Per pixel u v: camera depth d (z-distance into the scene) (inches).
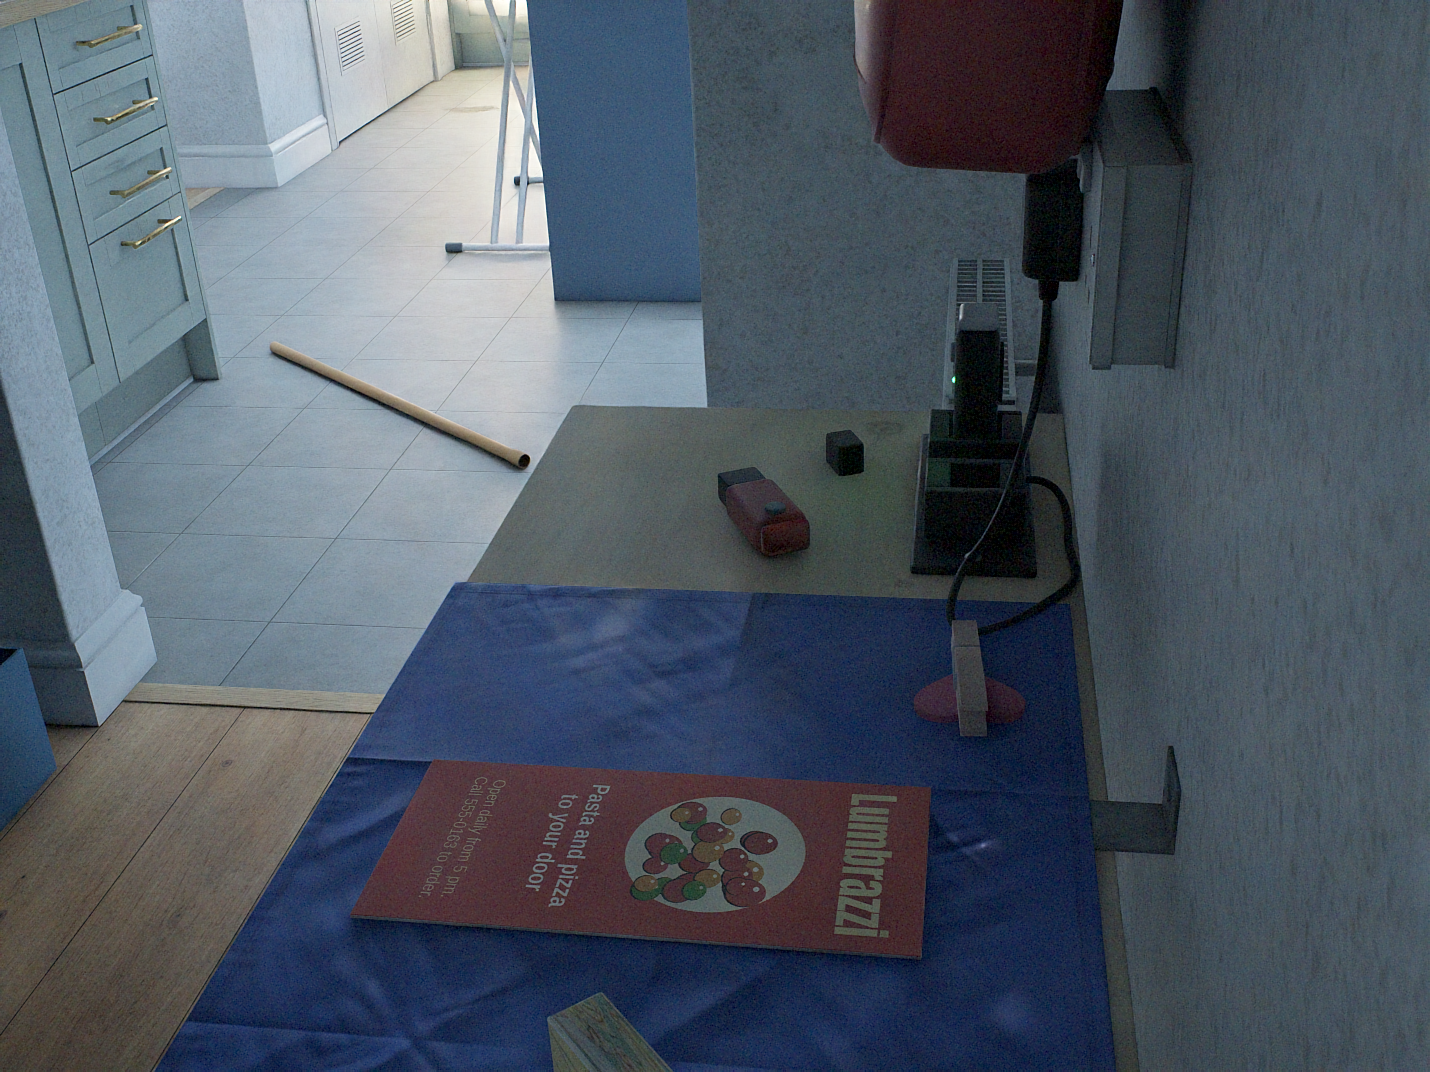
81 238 118.20
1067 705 26.91
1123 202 23.98
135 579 107.22
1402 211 12.22
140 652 95.32
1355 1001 12.88
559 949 22.01
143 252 127.78
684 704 27.44
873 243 71.65
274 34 201.61
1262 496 17.48
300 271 169.43
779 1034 20.40
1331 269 14.53
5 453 83.98
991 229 70.55
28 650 89.46
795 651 28.86
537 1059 20.19
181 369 139.14
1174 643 24.08
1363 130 13.51
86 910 76.48
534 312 153.96
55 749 89.11
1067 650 28.50
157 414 134.11
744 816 24.36
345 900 23.14
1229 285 20.10
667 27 142.83
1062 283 54.48
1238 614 18.73
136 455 126.38
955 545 31.99
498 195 172.98
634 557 32.61
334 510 115.66
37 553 86.74
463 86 257.76
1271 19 17.83
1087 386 42.27
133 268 126.32
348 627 100.12
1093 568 38.67
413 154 216.06
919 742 26.12
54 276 115.39
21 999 71.15
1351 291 13.75
